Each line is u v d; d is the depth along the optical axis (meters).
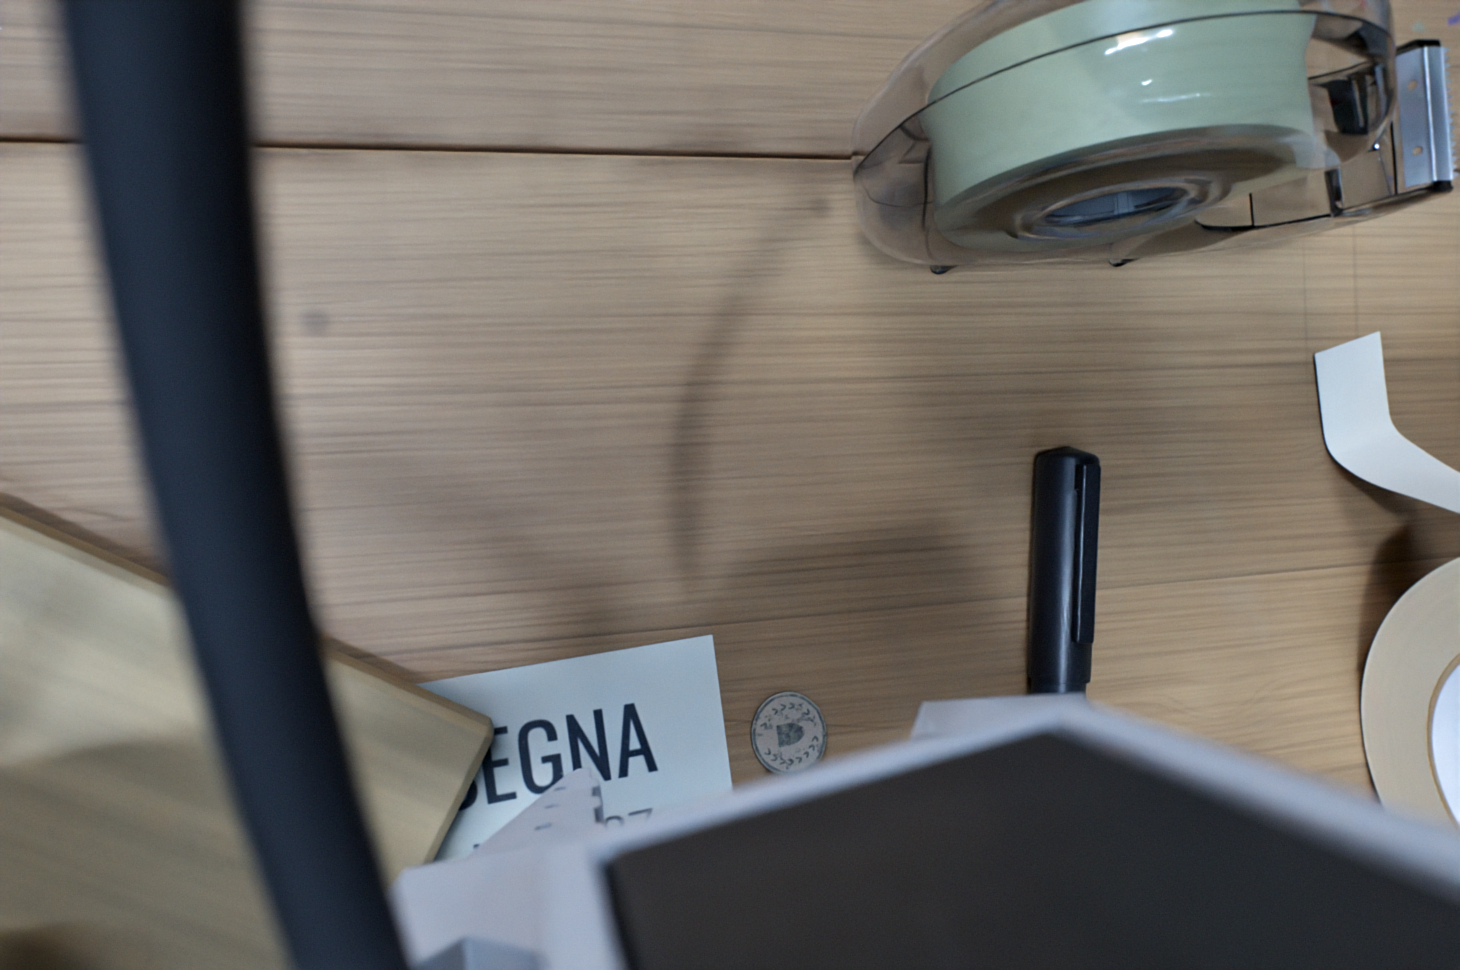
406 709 0.153
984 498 0.188
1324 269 0.206
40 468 0.151
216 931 0.147
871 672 0.183
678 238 0.174
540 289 0.169
